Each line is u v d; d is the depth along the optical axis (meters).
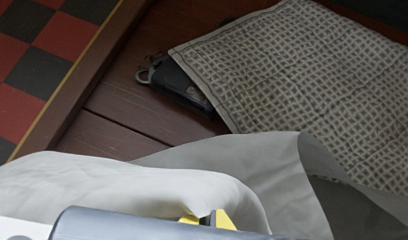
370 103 0.487
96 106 0.486
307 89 0.491
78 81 0.480
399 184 0.457
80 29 0.507
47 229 0.141
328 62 0.507
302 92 0.489
